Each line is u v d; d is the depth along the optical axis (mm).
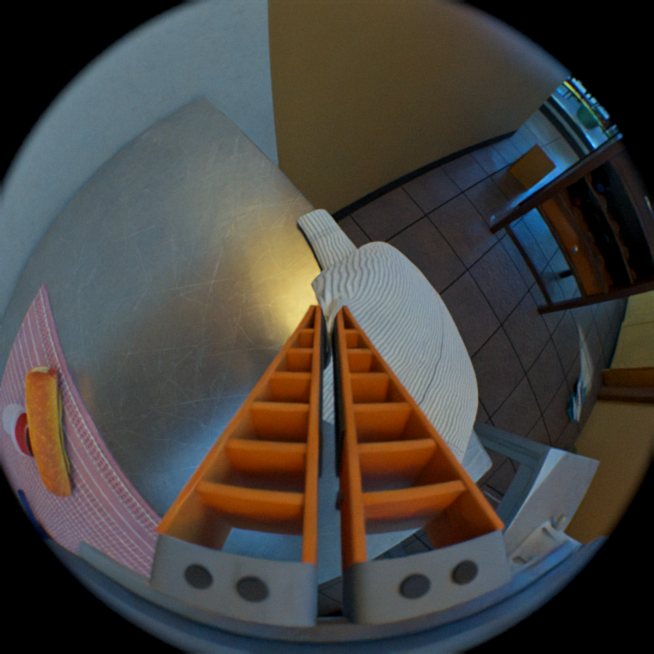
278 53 206
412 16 165
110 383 177
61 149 116
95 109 114
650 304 770
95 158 177
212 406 184
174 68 144
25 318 164
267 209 201
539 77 402
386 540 184
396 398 62
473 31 191
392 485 55
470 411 182
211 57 159
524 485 276
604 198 434
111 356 179
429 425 51
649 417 457
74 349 175
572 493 261
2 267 123
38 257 175
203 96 217
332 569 177
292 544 178
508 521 257
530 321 1088
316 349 75
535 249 1135
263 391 62
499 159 1181
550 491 257
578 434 1077
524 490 268
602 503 468
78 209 185
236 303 193
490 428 433
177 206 195
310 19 154
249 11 105
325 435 189
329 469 187
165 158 198
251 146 205
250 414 56
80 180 182
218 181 200
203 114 206
